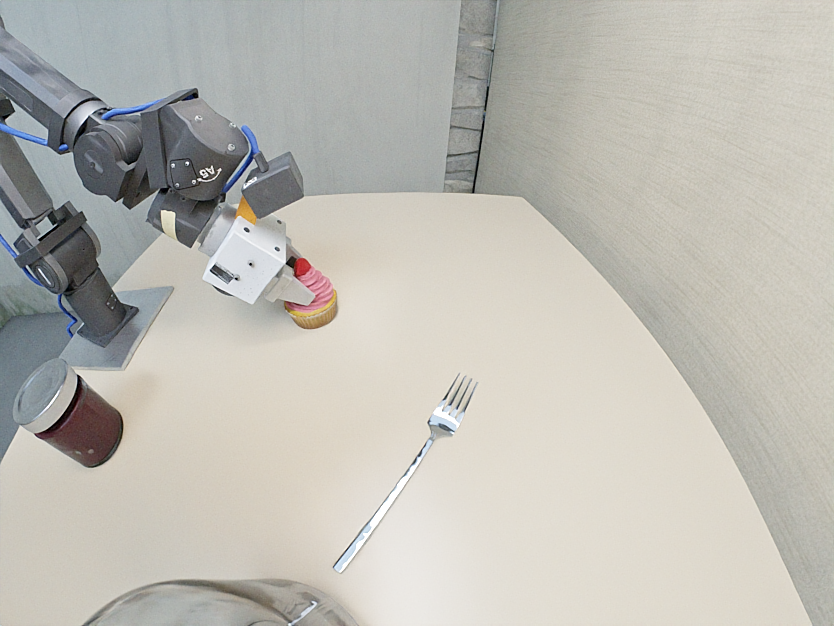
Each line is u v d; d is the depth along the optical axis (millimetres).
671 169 352
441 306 377
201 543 156
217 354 296
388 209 598
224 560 151
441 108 1076
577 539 176
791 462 164
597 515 189
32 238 161
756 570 112
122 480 173
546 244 527
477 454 236
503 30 795
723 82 209
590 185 571
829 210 126
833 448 117
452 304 381
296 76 904
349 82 958
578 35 465
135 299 344
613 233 522
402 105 1053
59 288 204
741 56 167
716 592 113
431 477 220
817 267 150
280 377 283
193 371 276
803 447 153
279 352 307
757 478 206
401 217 570
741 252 255
